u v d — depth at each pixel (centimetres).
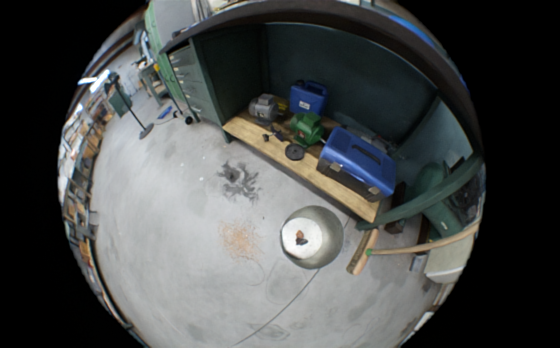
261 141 79.0
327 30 39.1
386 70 37.3
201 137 109.3
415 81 27.0
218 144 103.8
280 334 38.5
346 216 73.9
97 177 99.1
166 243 66.5
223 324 41.5
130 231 66.4
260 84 94.9
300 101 78.9
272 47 68.4
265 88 98.5
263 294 54.6
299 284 56.9
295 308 49.1
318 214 60.1
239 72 71.9
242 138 80.8
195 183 87.9
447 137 24.9
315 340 32.5
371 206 57.7
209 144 104.5
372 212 56.1
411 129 48.5
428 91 23.2
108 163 110.7
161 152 105.1
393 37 5.5
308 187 84.2
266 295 54.2
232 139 104.9
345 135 56.5
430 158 44.9
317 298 51.3
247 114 92.3
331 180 65.8
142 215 74.8
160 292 46.1
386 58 31.5
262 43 62.4
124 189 86.4
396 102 46.5
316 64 64.0
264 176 88.9
